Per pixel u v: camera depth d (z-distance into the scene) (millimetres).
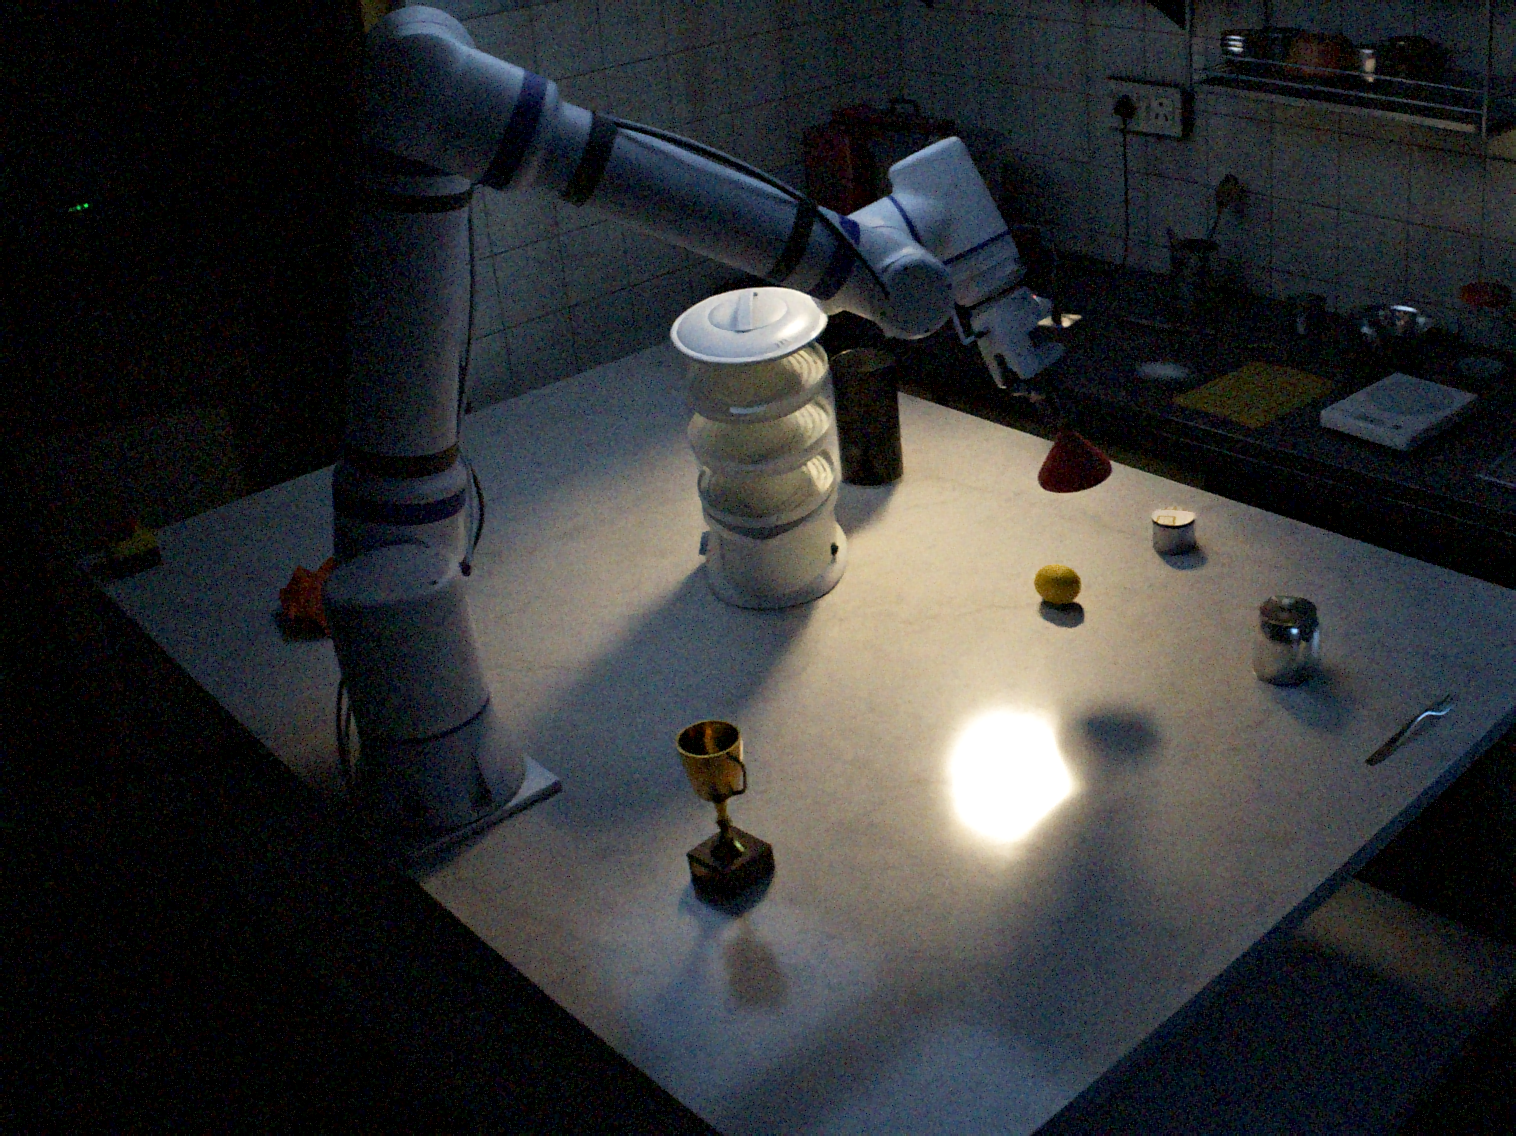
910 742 1924
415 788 1707
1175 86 3221
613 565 2335
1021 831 1764
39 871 2453
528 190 2989
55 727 3282
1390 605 2208
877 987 1531
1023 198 3594
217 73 7599
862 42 3580
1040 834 1759
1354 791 1822
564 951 1566
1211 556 2347
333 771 1842
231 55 7636
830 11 3483
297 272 6366
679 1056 1436
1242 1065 2176
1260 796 1818
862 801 1815
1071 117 3435
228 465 2987
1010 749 1911
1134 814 1791
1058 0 3353
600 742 1916
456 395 1818
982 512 2486
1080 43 3355
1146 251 3431
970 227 1989
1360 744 1908
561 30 2960
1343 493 2560
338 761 1862
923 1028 1479
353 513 1772
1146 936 1602
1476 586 2250
